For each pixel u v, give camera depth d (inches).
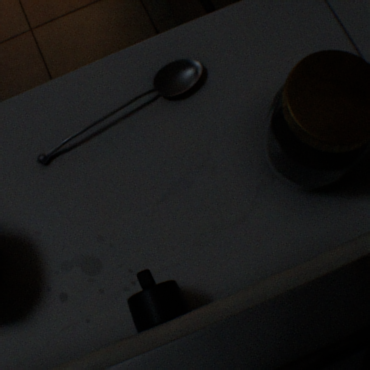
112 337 16.30
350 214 16.20
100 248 17.09
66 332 16.54
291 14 18.28
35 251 17.38
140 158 17.69
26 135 18.51
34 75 59.86
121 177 17.61
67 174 17.92
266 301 12.66
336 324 12.26
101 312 16.55
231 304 12.86
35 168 18.14
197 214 16.93
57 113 18.56
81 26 60.66
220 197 16.96
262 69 17.89
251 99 17.67
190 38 18.58
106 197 17.51
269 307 12.61
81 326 16.53
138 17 59.91
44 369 16.33
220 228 16.70
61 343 16.47
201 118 17.75
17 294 17.09
